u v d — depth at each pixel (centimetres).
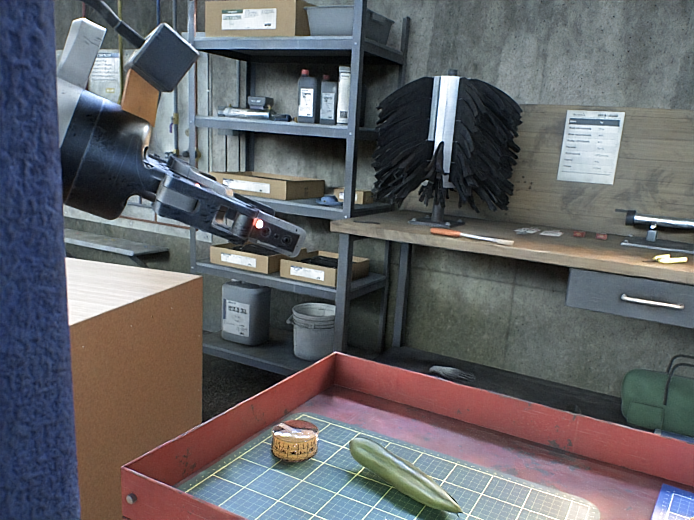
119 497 175.6
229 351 300.8
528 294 273.2
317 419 90.9
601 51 241.9
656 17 231.0
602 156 245.1
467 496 74.1
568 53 247.6
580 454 86.9
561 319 268.5
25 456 24.1
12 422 23.4
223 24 272.4
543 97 255.1
